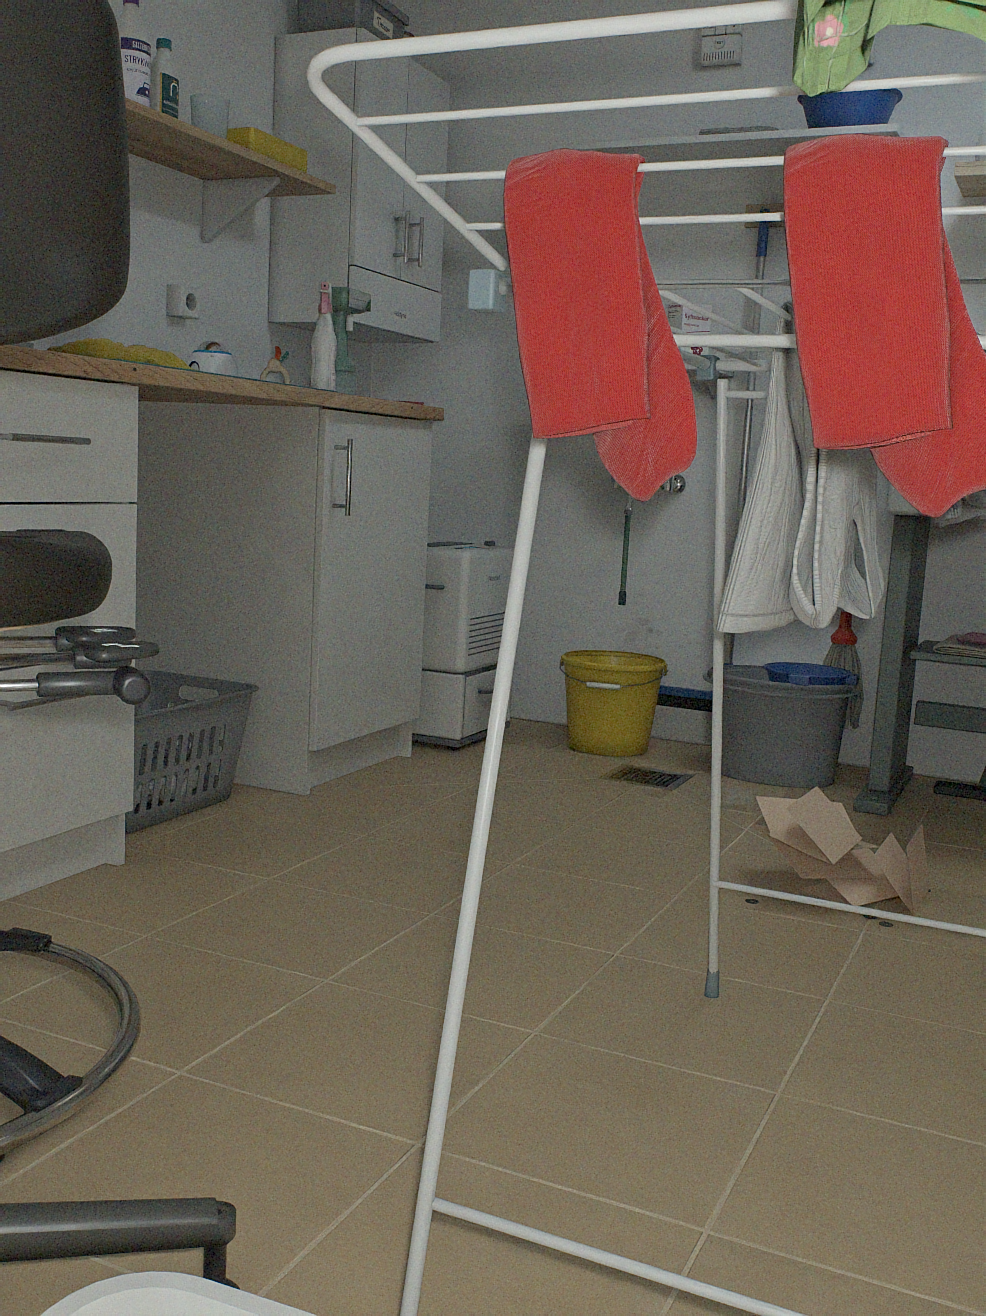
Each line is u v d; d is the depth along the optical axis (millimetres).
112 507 2187
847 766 3495
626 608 3731
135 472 2230
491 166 3760
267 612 2878
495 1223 969
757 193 3448
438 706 3408
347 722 2983
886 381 728
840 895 2383
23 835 2080
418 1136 1448
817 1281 1223
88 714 2188
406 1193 1333
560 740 3633
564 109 732
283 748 2899
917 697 3413
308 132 3365
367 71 3309
